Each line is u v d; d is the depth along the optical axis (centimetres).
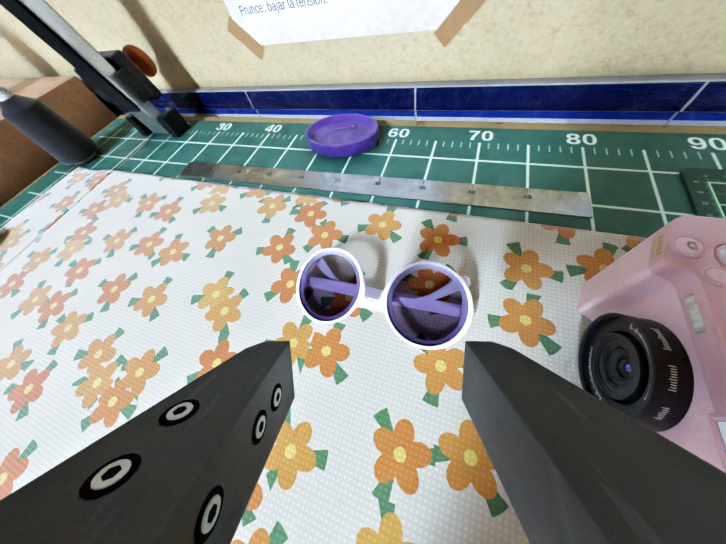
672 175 21.7
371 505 14.0
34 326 25.0
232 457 5.6
